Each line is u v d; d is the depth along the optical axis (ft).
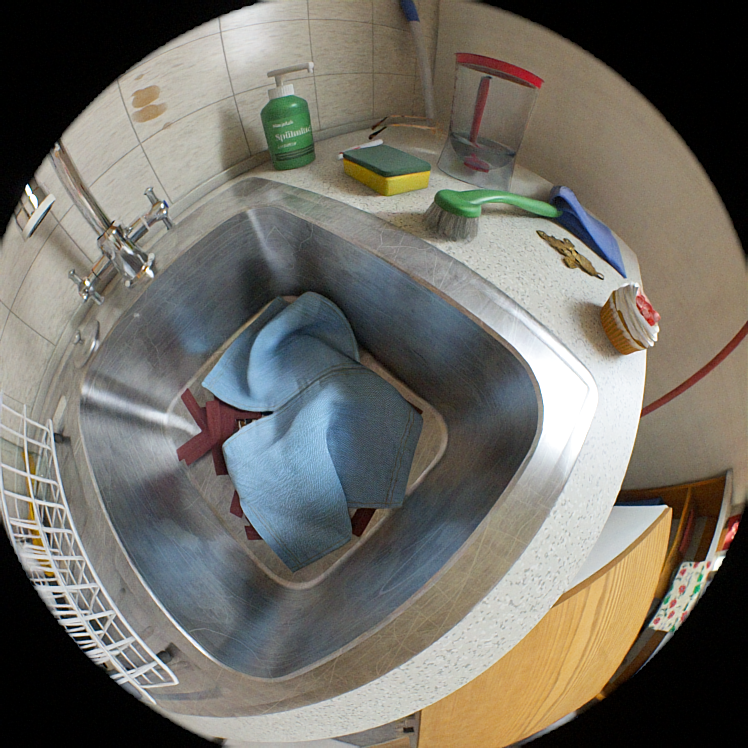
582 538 0.329
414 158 0.635
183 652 0.195
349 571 0.645
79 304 0.529
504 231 0.632
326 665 0.247
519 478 0.386
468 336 0.555
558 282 0.562
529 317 0.497
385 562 0.530
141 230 0.484
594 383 0.440
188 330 0.858
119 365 0.625
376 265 0.602
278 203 0.677
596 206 0.966
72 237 0.307
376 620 0.314
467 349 0.591
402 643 0.274
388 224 0.602
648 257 0.828
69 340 0.534
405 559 0.470
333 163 0.813
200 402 0.986
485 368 0.588
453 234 0.610
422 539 0.496
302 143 0.697
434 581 0.329
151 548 0.397
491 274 0.557
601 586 0.506
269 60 0.307
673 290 0.740
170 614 0.255
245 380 0.922
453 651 0.261
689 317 0.673
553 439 0.406
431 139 1.004
